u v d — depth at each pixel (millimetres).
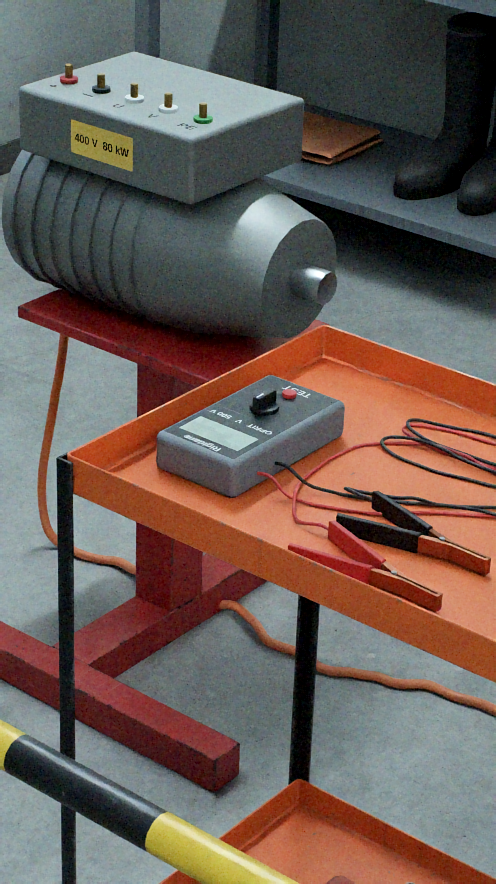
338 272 4719
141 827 1305
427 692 3186
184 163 2768
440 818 2903
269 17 5143
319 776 2981
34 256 3035
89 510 3670
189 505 2058
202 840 1286
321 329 2373
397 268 4753
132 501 2021
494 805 2934
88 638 3183
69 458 2060
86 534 3592
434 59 4966
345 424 2234
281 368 2331
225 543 1955
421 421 2238
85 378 4163
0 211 4996
